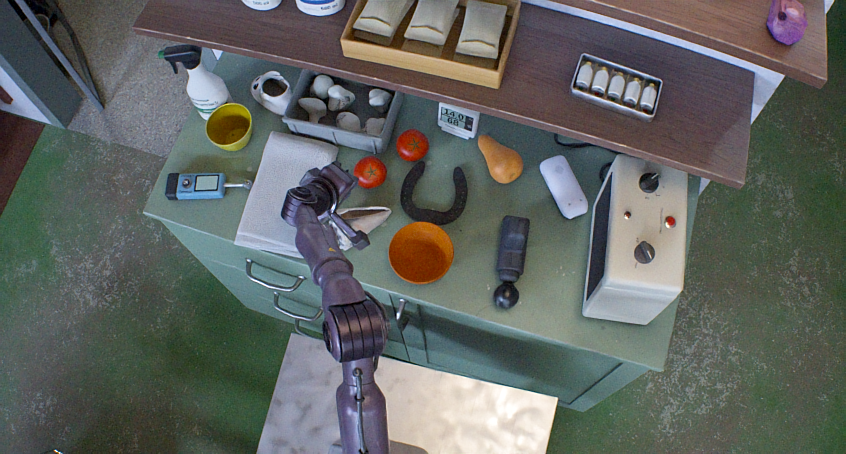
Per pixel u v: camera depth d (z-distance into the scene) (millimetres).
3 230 2360
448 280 1347
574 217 1366
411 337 1747
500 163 1361
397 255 1341
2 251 2329
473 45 1029
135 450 2073
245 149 1456
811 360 2133
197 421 2110
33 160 2464
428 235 1354
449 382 1379
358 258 1366
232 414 2119
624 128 1040
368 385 894
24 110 2471
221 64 1537
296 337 1416
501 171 1365
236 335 2211
